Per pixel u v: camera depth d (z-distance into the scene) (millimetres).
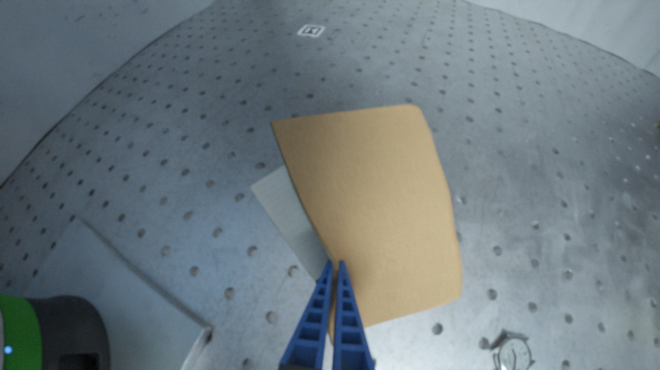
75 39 369
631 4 378
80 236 230
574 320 179
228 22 564
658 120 339
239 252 240
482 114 337
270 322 210
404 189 216
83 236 230
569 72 418
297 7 587
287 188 269
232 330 198
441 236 202
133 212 268
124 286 201
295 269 241
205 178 291
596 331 169
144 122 361
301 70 407
